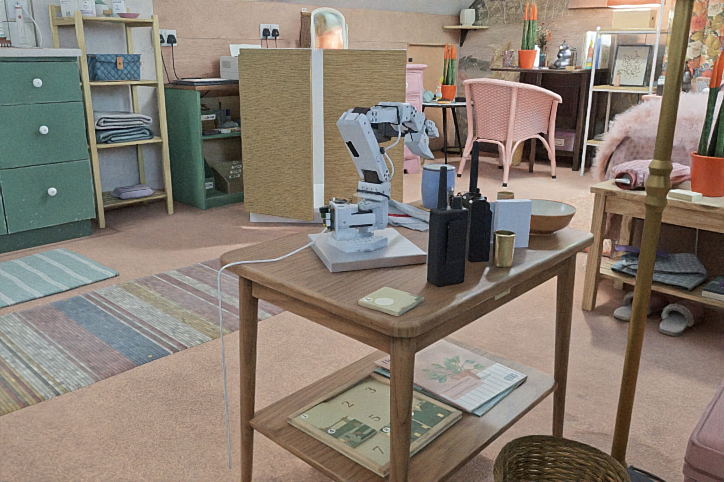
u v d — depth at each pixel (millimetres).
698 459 876
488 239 1101
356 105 3009
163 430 1495
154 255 2747
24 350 1872
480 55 5435
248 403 1218
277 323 2080
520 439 1067
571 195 3952
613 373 1777
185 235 3043
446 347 1511
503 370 1405
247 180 3116
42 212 2790
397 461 951
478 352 1512
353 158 1116
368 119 1058
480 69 5463
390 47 4917
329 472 1084
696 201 1893
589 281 2178
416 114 1178
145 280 2441
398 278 1030
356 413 1245
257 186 3098
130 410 1576
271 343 1939
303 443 1158
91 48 3261
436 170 1427
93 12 3069
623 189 2009
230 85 3460
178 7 3565
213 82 3412
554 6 4895
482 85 4205
